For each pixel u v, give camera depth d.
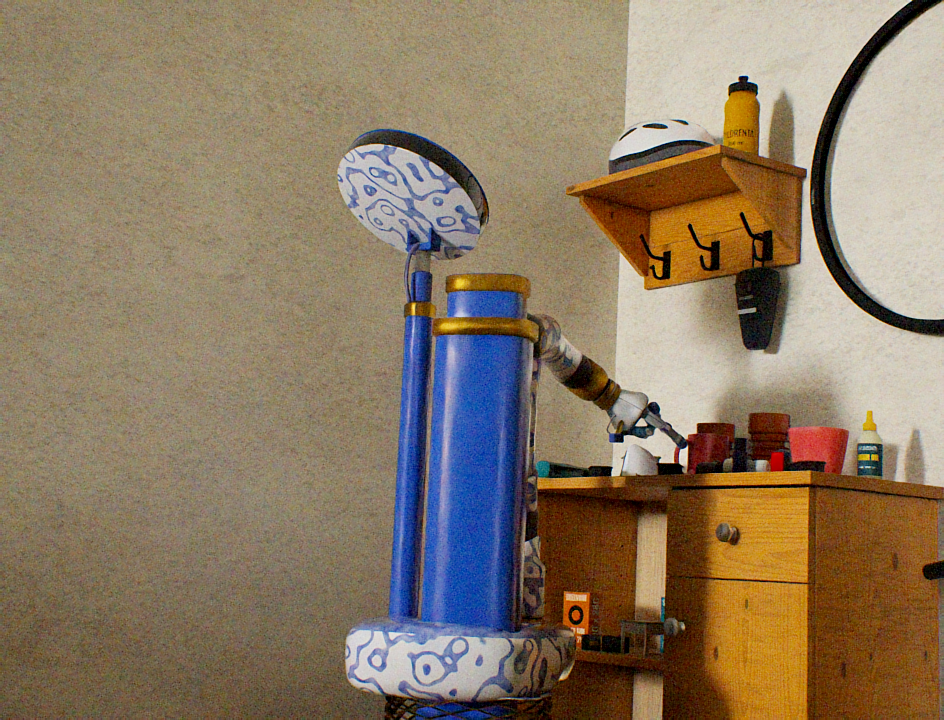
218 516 2.850
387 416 3.098
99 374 2.733
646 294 3.436
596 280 3.476
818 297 3.024
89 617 2.686
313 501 2.977
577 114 3.483
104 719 2.689
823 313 3.008
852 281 2.926
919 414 2.796
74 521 2.683
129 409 2.762
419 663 2.328
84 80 2.765
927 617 2.670
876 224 2.930
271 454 2.929
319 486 2.987
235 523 2.870
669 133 3.150
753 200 3.007
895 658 2.609
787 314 3.084
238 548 2.870
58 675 2.646
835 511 2.552
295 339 2.982
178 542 2.797
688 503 2.739
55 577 2.656
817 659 2.493
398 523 2.598
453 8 3.290
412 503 2.598
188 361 2.840
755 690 2.561
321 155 3.055
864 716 2.549
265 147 2.978
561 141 3.447
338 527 3.006
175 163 2.859
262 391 2.928
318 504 2.983
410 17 3.218
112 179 2.780
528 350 2.482
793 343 3.062
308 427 2.983
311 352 3.002
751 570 2.598
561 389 3.385
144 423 2.777
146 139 2.827
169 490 2.796
